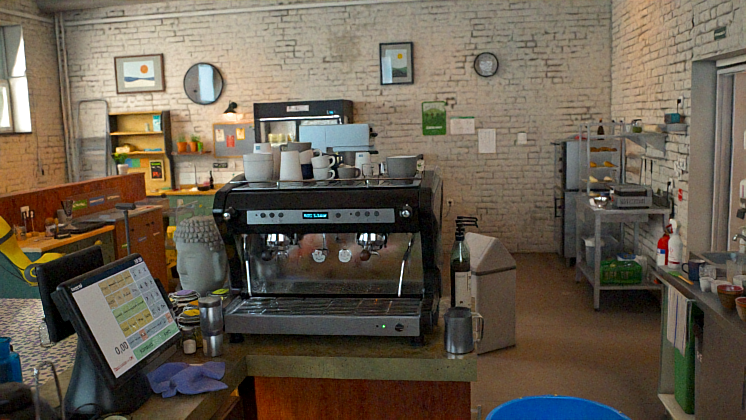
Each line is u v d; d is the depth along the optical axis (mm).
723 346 2556
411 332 1966
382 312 2037
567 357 4511
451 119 7925
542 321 5329
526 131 7817
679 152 5197
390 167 2053
